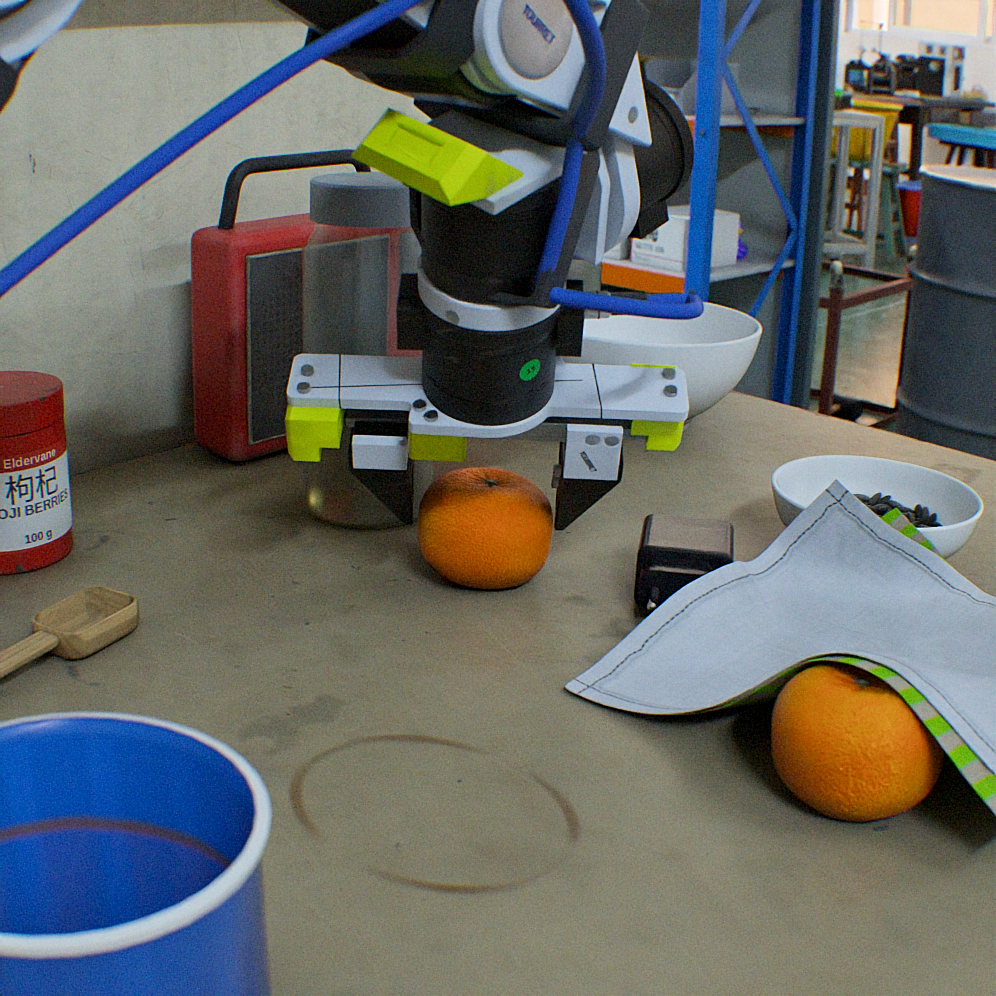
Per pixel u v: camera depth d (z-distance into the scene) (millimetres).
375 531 681
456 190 431
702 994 361
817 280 2957
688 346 788
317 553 652
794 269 2945
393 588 617
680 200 3138
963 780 469
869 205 5511
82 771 323
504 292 490
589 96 403
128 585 607
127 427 790
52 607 550
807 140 2812
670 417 548
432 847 427
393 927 387
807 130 2802
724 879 414
